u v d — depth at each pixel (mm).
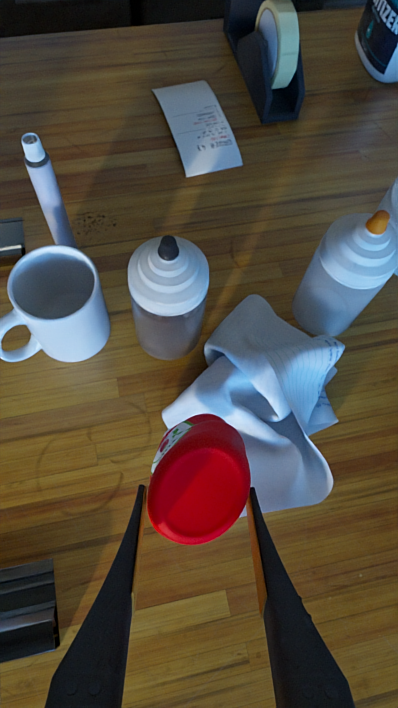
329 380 487
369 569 420
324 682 176
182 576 411
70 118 612
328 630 400
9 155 583
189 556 417
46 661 382
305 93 651
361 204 580
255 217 564
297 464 419
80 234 543
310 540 427
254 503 261
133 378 479
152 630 394
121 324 501
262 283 529
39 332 420
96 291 408
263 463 428
